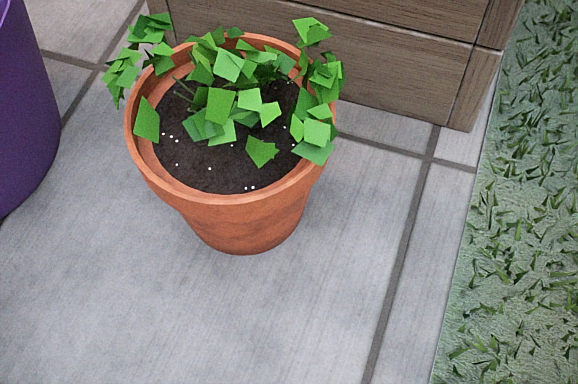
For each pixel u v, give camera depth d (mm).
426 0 692
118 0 1008
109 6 1001
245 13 810
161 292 753
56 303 748
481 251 772
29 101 730
